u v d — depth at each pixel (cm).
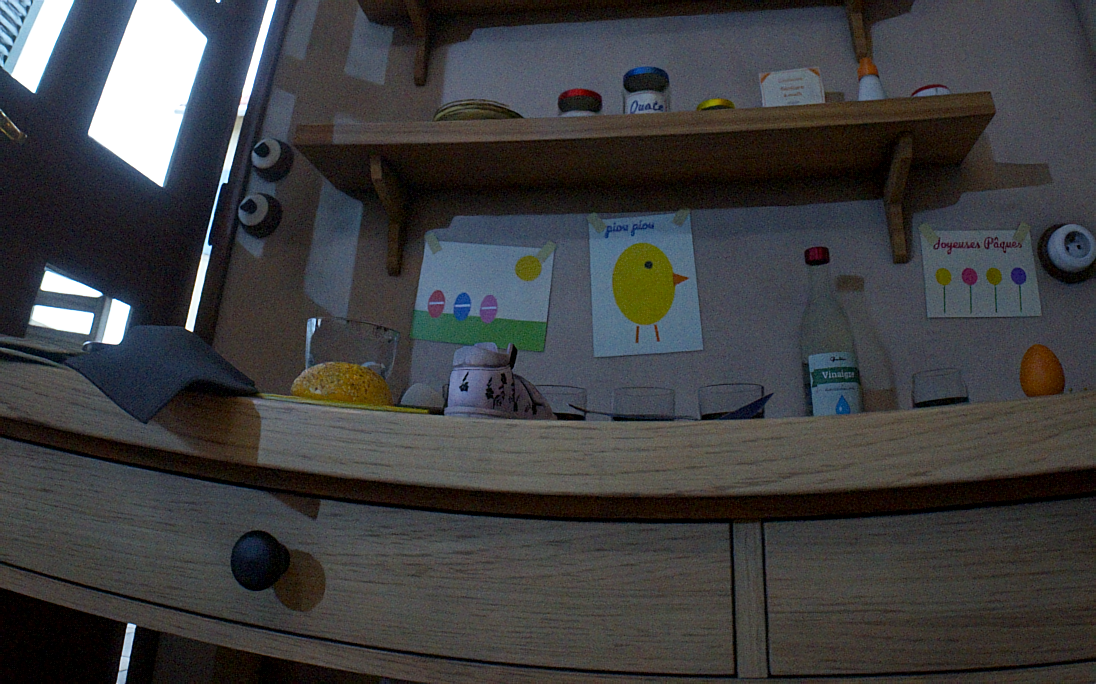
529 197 115.2
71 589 39.3
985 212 100.7
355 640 36.3
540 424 39.0
